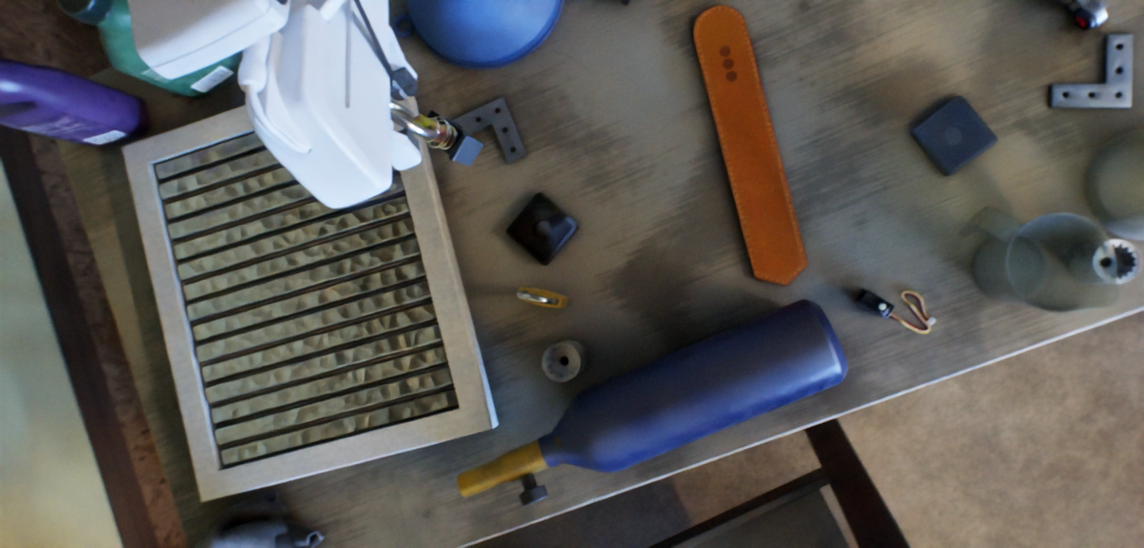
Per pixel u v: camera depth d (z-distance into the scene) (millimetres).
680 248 691
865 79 669
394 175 725
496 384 716
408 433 706
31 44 1437
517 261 716
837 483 1172
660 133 697
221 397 742
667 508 1475
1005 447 1377
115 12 613
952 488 1390
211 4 313
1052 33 644
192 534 764
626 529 1487
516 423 712
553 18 714
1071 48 642
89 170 796
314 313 730
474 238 724
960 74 656
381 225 725
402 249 716
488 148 724
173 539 1313
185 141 753
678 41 697
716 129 685
